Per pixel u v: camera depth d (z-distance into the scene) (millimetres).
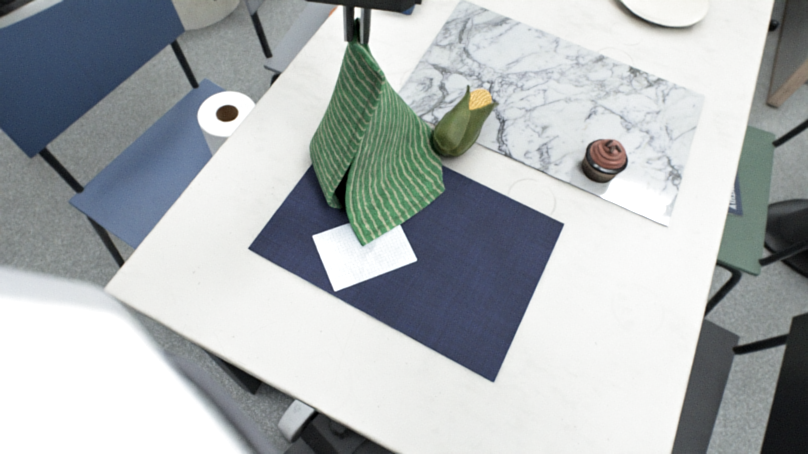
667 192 833
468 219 787
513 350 705
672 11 1026
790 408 792
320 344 692
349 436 1127
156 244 740
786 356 862
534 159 845
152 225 1067
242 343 686
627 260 777
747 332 1523
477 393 676
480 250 765
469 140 804
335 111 664
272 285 724
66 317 70
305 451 1147
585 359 705
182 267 727
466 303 727
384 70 915
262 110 859
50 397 60
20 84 875
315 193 791
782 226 1648
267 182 798
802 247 1018
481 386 680
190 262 732
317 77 898
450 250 762
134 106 1747
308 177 802
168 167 1127
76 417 60
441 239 769
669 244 794
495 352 698
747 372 1469
